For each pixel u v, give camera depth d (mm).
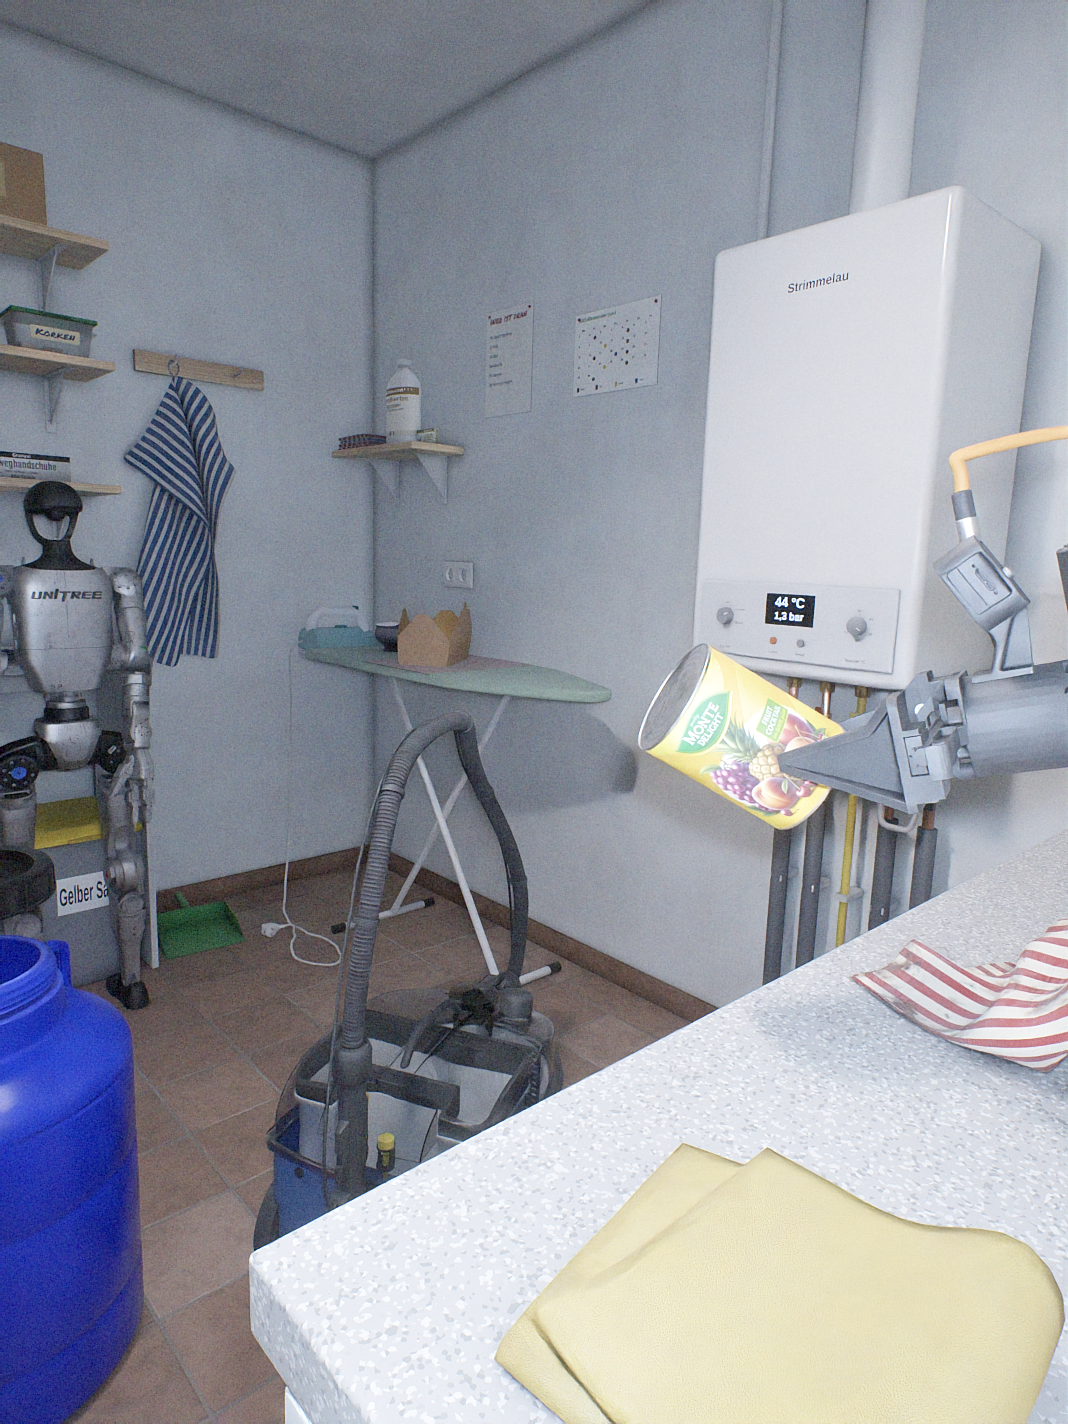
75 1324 1206
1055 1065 482
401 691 3216
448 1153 414
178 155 2646
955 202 1353
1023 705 465
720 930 2239
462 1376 303
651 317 2228
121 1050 1279
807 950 1972
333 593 3189
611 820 2488
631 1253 326
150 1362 1317
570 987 2495
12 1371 1148
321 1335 317
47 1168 1145
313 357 3014
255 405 2904
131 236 2592
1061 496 1590
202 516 2710
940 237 1370
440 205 2807
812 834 1931
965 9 1638
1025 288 1543
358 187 3037
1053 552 1607
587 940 2604
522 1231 368
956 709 494
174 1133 1828
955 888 778
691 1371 283
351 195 3024
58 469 2400
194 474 2697
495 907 2897
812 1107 458
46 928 2329
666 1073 484
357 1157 1273
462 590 2898
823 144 1860
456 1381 301
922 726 458
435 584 3005
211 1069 2053
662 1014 2362
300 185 2902
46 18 2297
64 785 2679
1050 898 762
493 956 2674
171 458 2687
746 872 2165
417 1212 376
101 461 2621
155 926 2518
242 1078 2022
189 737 2913
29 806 2130
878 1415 255
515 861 1832
